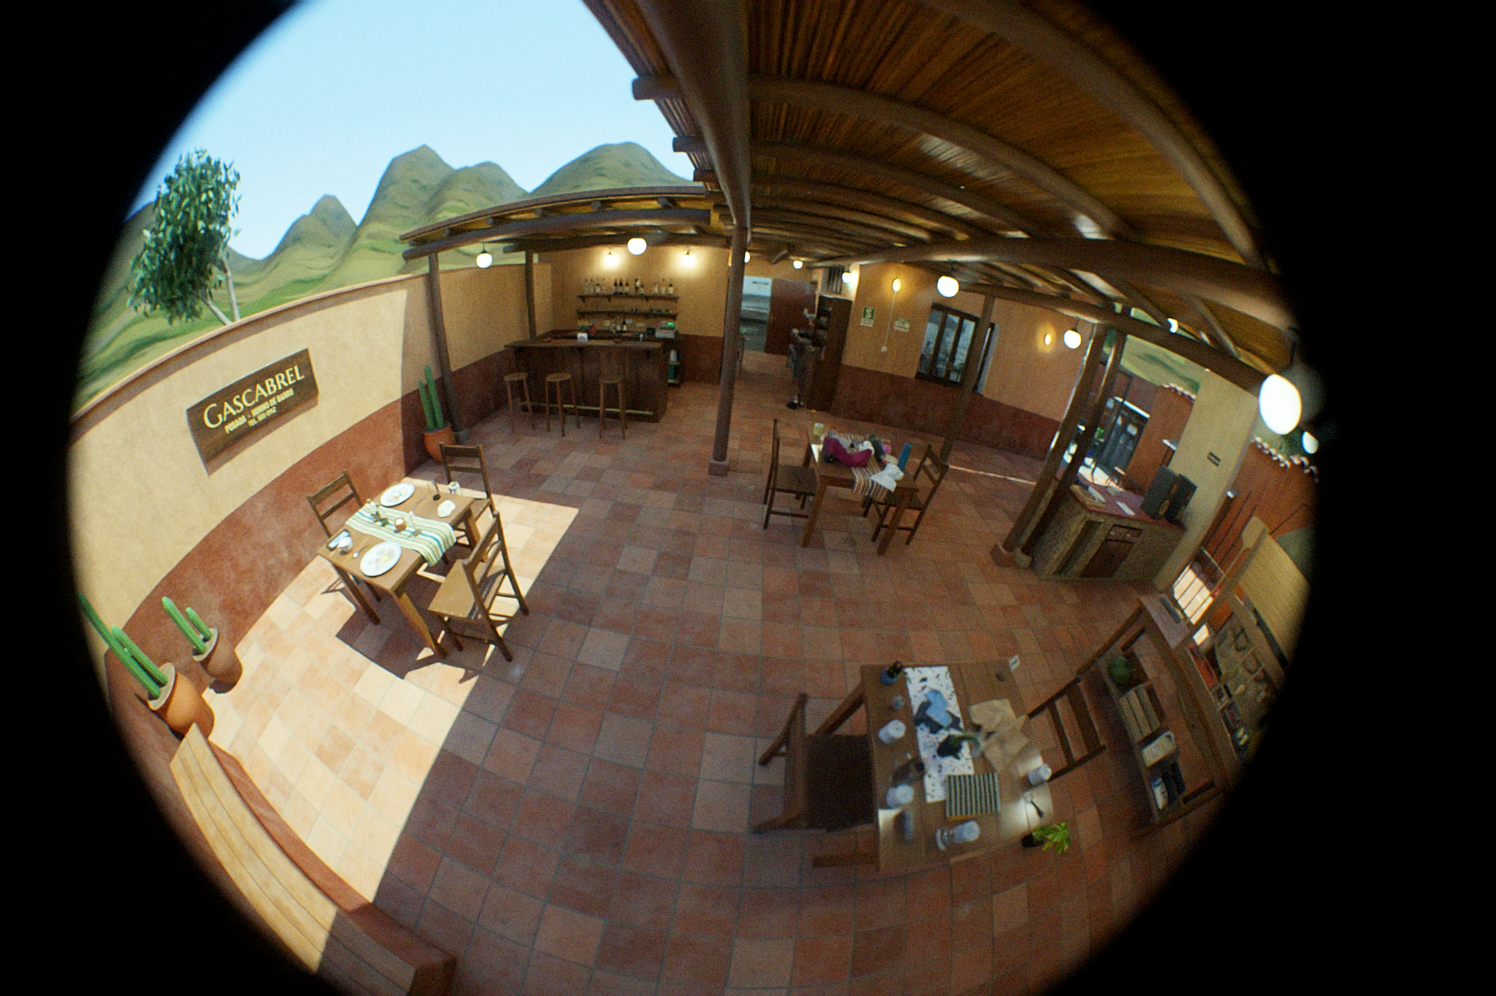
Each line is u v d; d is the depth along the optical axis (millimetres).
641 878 982
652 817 1259
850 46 388
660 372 4680
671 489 3656
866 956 537
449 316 3734
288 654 1413
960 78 348
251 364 1355
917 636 2203
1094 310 1518
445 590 1787
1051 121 304
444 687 1667
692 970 577
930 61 339
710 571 2742
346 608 1928
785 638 2239
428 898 619
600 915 792
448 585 1822
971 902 612
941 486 4061
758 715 1775
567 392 4936
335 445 2445
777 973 540
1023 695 1629
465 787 1204
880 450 2815
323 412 2239
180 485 814
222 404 1136
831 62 480
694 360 6520
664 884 964
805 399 5940
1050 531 2535
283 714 1052
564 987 421
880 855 638
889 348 4982
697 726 1711
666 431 4804
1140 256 432
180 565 776
